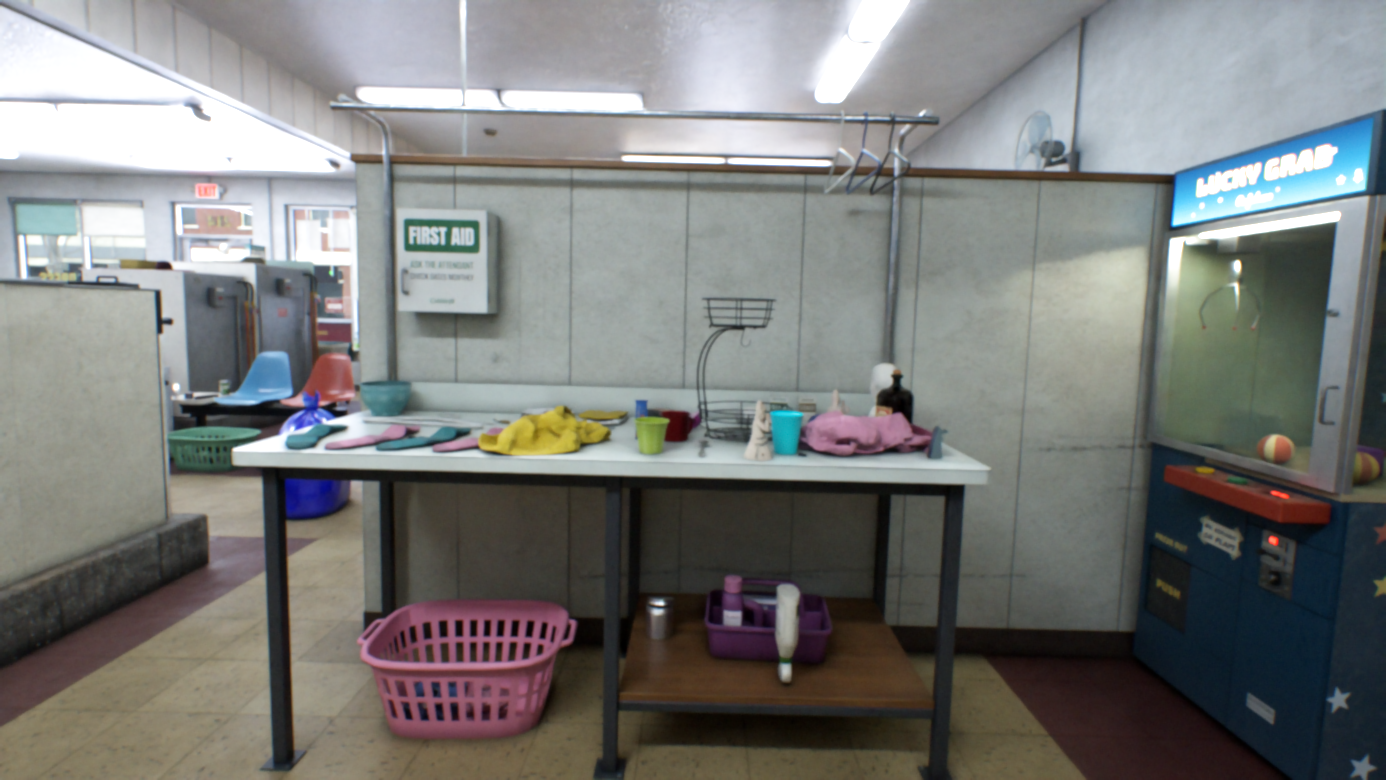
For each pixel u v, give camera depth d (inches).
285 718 69.69
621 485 67.38
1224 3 115.85
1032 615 96.89
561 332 93.19
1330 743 67.84
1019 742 77.01
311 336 296.14
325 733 75.43
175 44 164.07
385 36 180.03
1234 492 72.10
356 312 378.63
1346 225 64.83
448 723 74.44
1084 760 74.13
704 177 91.12
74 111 233.52
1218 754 75.77
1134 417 94.09
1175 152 126.93
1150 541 92.61
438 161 90.56
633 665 75.05
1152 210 91.36
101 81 212.33
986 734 78.35
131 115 234.26
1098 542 95.83
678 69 198.79
